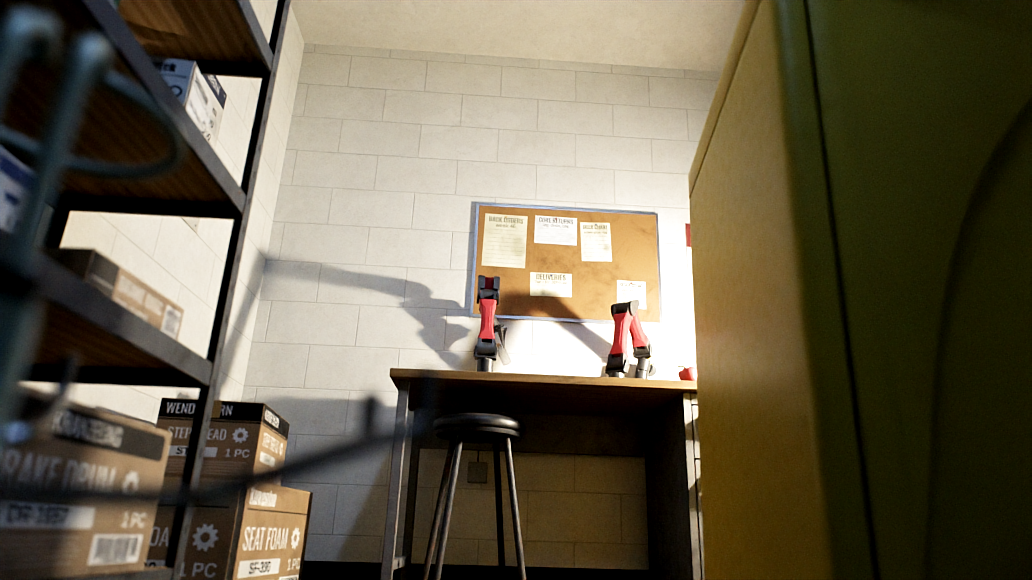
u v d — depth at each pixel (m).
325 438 2.735
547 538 2.663
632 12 3.136
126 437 1.080
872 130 1.013
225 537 1.608
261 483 0.264
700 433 1.619
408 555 2.522
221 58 1.659
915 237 0.949
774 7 1.098
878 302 0.904
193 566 1.588
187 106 1.372
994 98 1.018
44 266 0.855
